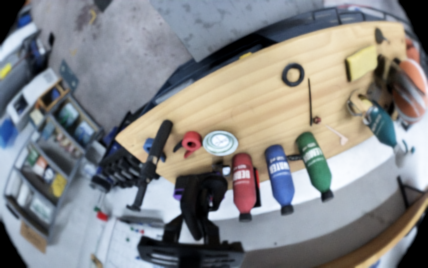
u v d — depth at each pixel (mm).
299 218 396
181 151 468
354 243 191
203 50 376
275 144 419
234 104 335
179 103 342
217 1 272
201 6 284
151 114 370
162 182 958
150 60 1089
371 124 258
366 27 122
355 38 160
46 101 1060
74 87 1226
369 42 145
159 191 908
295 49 228
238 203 343
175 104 345
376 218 177
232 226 517
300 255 296
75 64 1017
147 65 1121
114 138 1146
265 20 296
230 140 404
